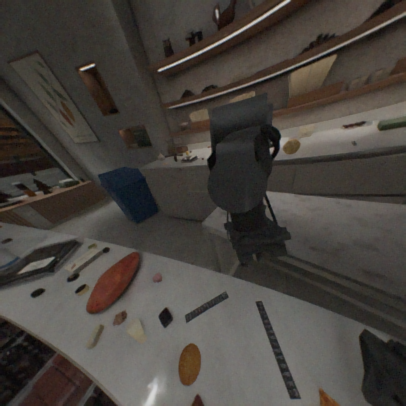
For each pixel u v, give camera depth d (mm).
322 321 347
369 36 1316
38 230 949
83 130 2709
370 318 1025
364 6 1272
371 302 1086
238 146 124
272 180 1308
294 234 541
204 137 2155
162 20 1683
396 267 415
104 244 712
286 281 1236
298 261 471
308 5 1329
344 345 320
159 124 2128
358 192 1143
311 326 342
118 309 444
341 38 1150
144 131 2324
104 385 337
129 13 1750
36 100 2724
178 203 2000
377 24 1100
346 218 570
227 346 334
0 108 2783
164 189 1940
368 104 1473
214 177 136
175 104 1755
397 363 211
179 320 387
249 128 142
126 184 2059
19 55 2349
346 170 1087
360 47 1345
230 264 1445
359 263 429
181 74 1844
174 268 518
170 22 1664
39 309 508
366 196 1154
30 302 537
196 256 1603
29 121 2896
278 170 1240
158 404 301
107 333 404
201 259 1557
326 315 354
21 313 513
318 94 1344
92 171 3388
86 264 612
